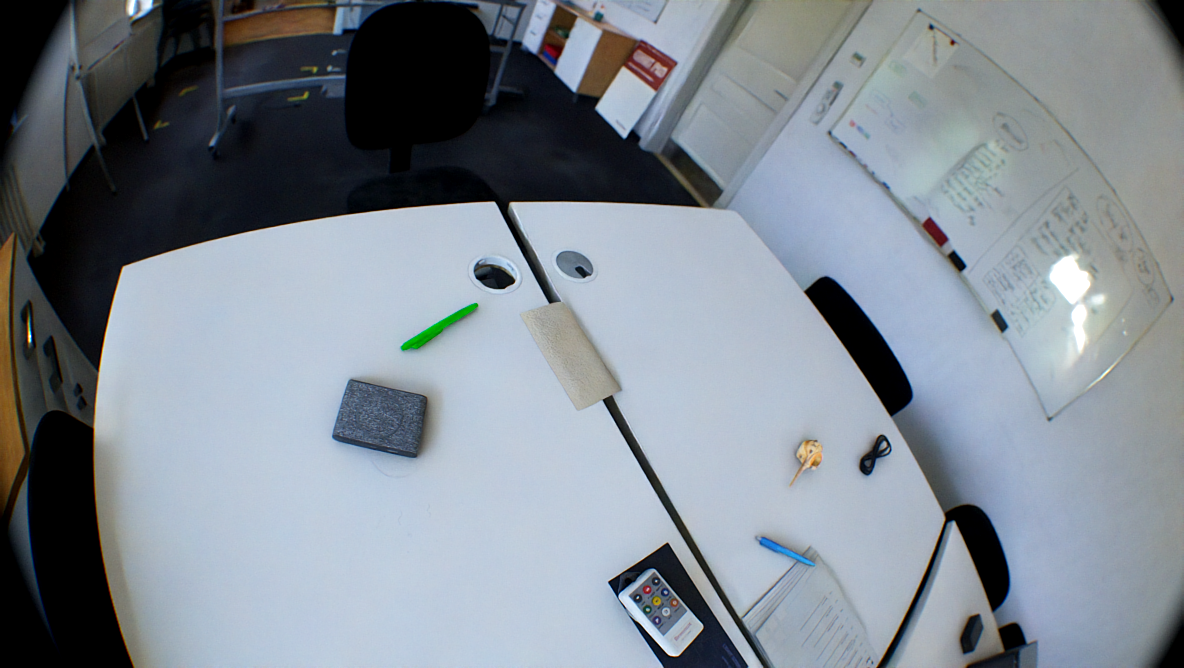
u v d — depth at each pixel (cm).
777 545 54.6
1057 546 93.5
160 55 115.0
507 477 46.4
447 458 44.5
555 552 42.9
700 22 236.4
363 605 29.9
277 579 26.5
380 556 34.1
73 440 13.2
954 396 156.2
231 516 27.2
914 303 170.6
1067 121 74.4
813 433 75.8
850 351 107.5
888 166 165.0
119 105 81.1
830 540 60.5
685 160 301.1
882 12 135.4
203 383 32.8
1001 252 124.5
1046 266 104.7
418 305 55.4
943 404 161.8
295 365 41.4
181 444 27.2
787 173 218.6
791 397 79.6
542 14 332.9
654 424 61.4
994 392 136.6
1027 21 68.2
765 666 42.3
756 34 219.5
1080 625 58.5
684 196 286.5
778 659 42.3
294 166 150.3
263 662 19.5
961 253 142.9
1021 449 122.4
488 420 49.9
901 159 157.9
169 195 102.7
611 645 37.8
